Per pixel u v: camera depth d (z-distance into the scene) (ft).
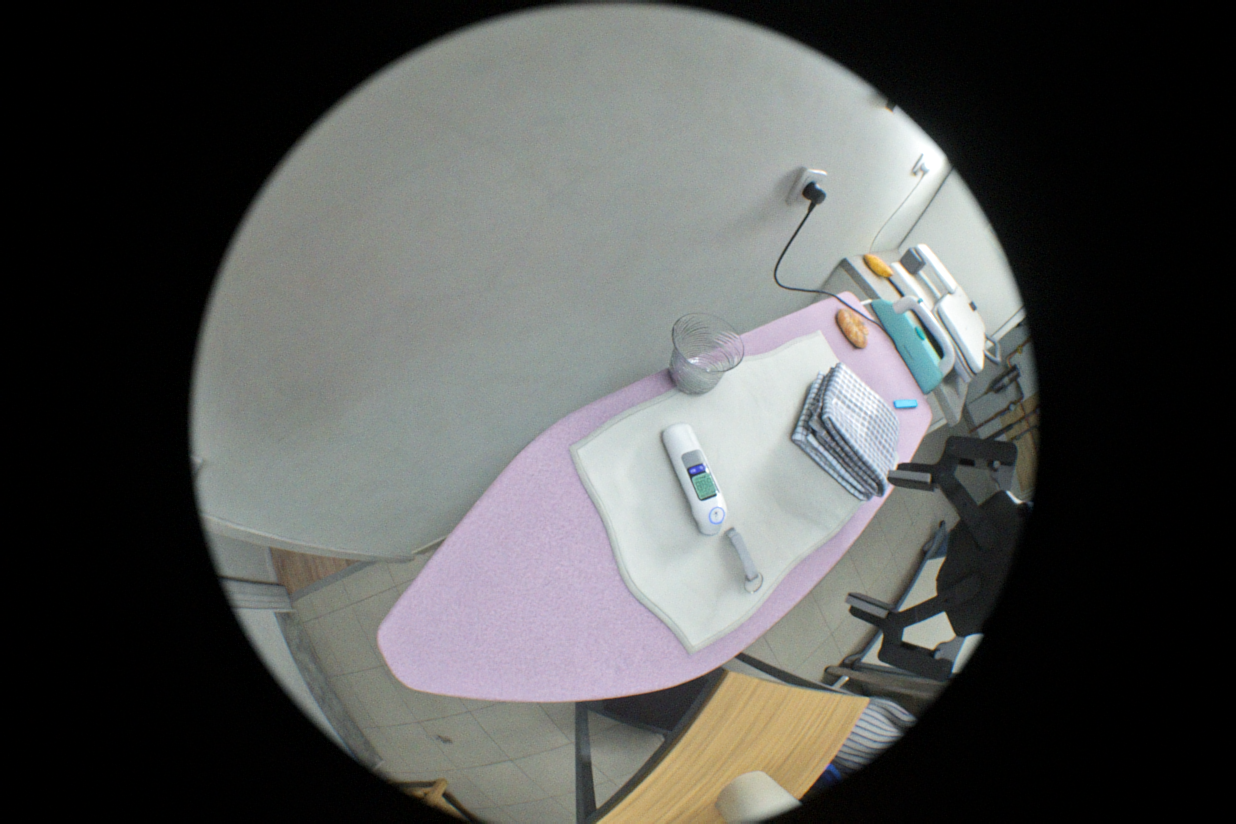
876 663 2.518
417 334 1.008
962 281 2.138
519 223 0.864
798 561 1.199
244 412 0.607
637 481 1.282
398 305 0.852
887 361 1.766
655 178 0.927
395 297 0.819
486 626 1.005
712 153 0.887
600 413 1.379
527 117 0.537
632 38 0.370
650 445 1.343
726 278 1.800
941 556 3.171
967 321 1.717
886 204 1.704
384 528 2.253
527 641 1.003
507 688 0.908
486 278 0.990
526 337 1.393
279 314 0.527
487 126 0.510
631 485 1.273
